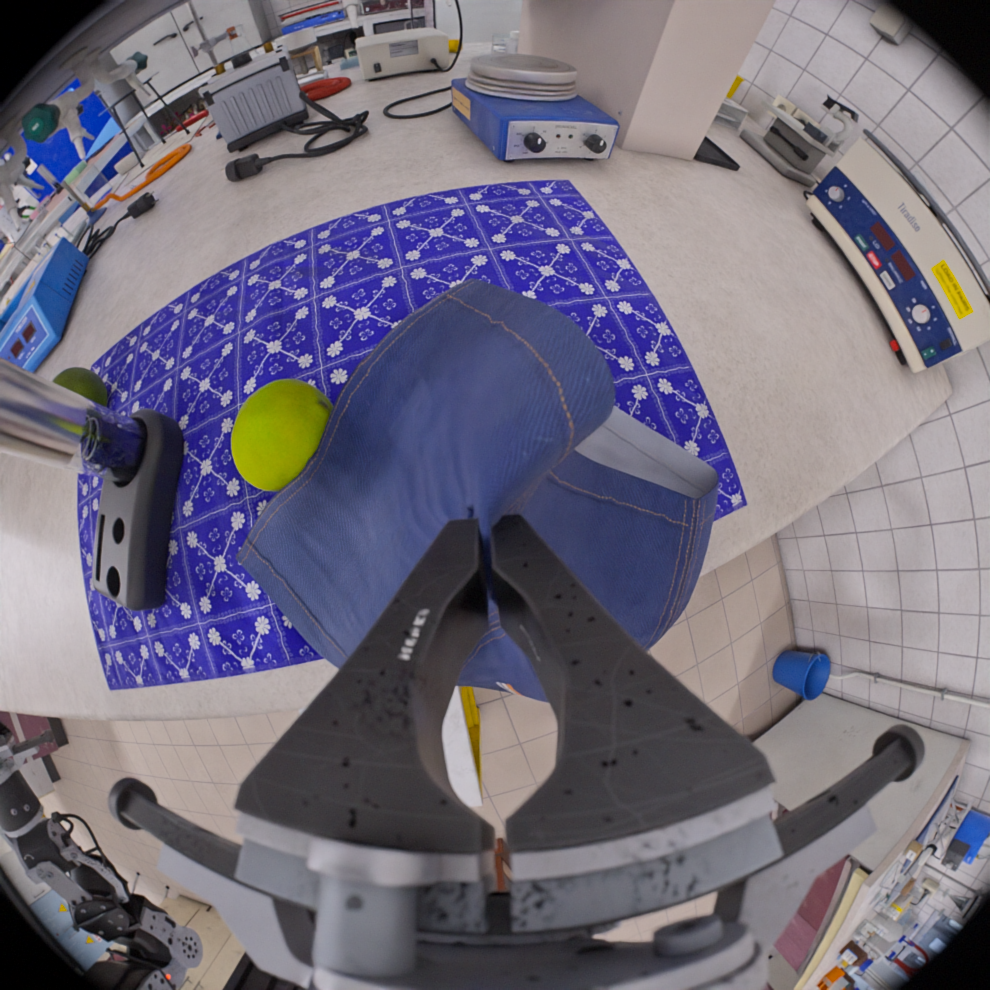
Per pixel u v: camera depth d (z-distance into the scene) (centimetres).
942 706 33.8
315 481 17.2
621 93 22.4
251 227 24.3
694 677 106.1
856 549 75.9
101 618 17.1
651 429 21.9
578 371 8.6
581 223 25.6
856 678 74.5
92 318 21.8
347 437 17.7
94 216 24.6
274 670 18.5
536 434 8.5
